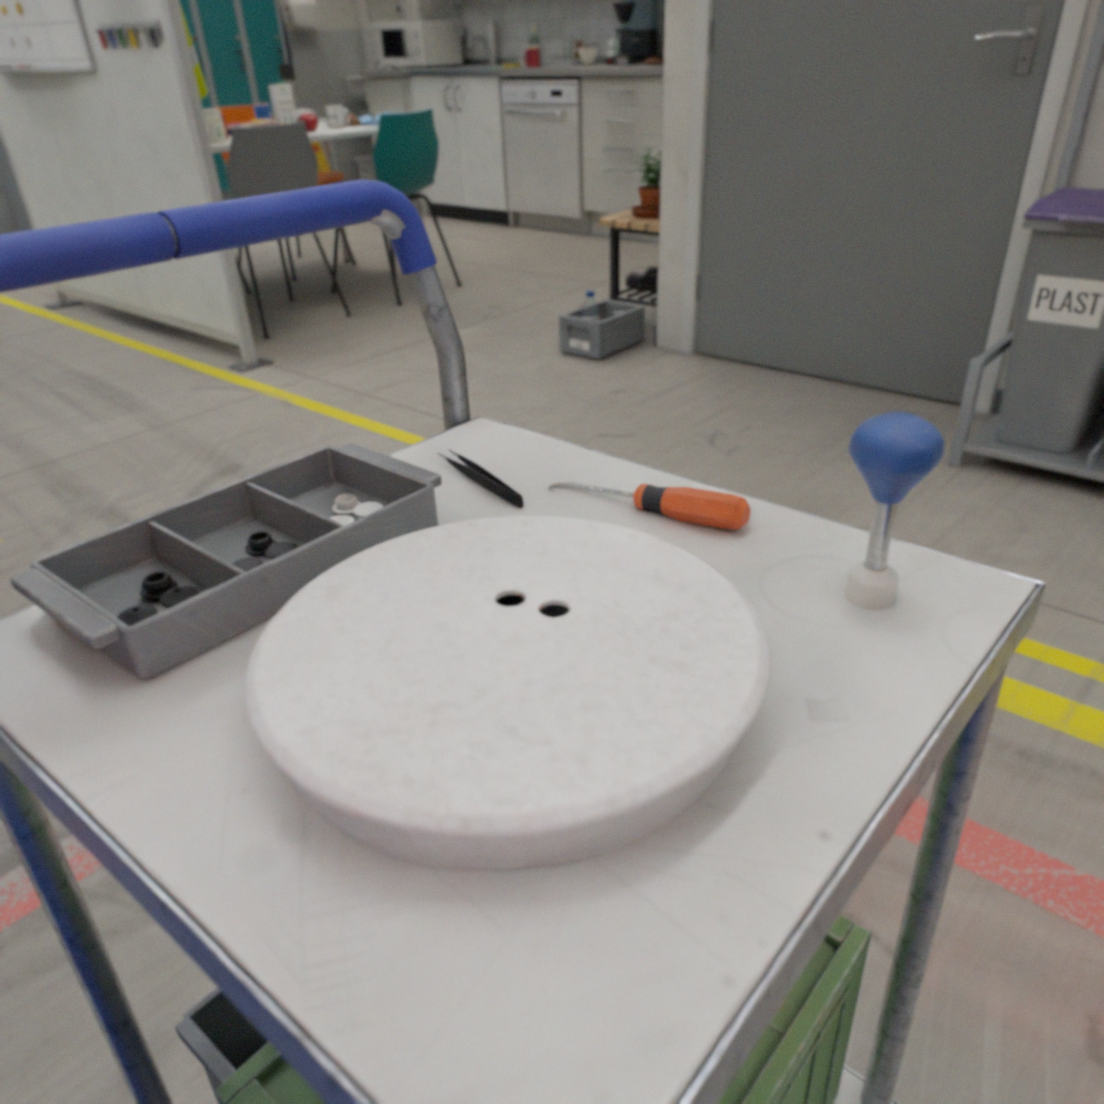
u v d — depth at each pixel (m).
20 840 0.606
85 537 2.300
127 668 0.487
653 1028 0.305
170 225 0.588
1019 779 1.459
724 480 2.465
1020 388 2.355
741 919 0.341
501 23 5.990
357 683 0.414
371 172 7.023
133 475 2.627
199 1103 1.060
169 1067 1.098
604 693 0.401
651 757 0.364
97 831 0.393
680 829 0.380
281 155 3.632
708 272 3.265
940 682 0.459
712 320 3.335
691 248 3.253
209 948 0.340
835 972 0.679
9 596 2.061
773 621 0.512
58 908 0.642
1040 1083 1.049
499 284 4.538
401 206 0.715
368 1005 0.316
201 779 0.417
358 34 6.848
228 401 3.155
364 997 0.319
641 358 3.423
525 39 5.919
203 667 0.492
